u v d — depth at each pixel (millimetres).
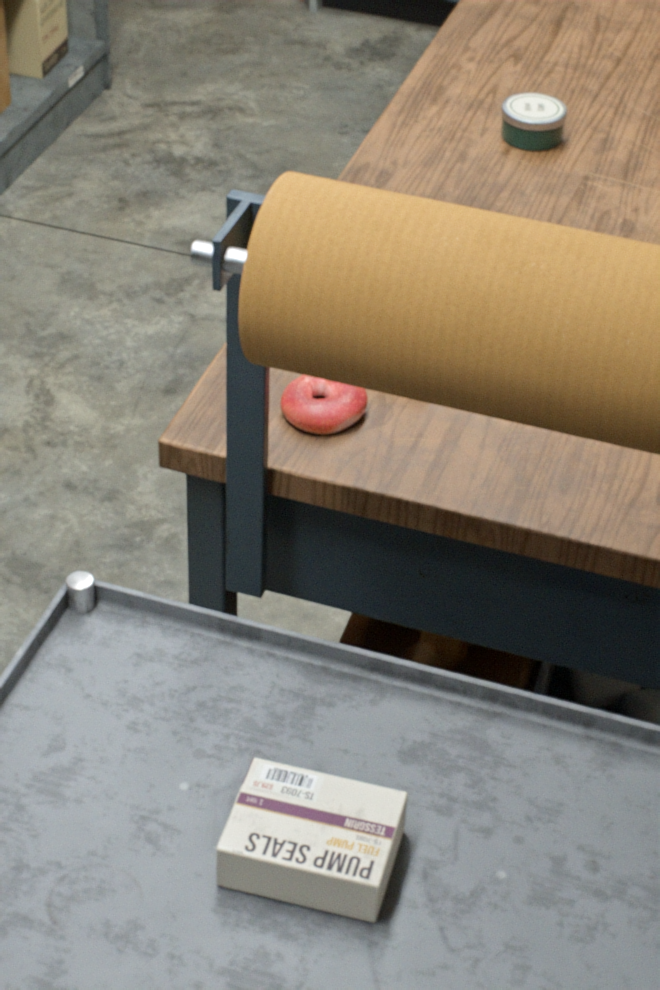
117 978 1328
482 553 1766
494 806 1475
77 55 4170
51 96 4019
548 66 2460
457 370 1403
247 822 1391
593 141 2292
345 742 1524
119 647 1604
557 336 1367
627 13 2611
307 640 1591
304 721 1542
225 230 1499
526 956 1358
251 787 1419
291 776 1430
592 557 1675
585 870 1426
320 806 1407
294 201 1433
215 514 1836
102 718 1535
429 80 2411
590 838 1452
